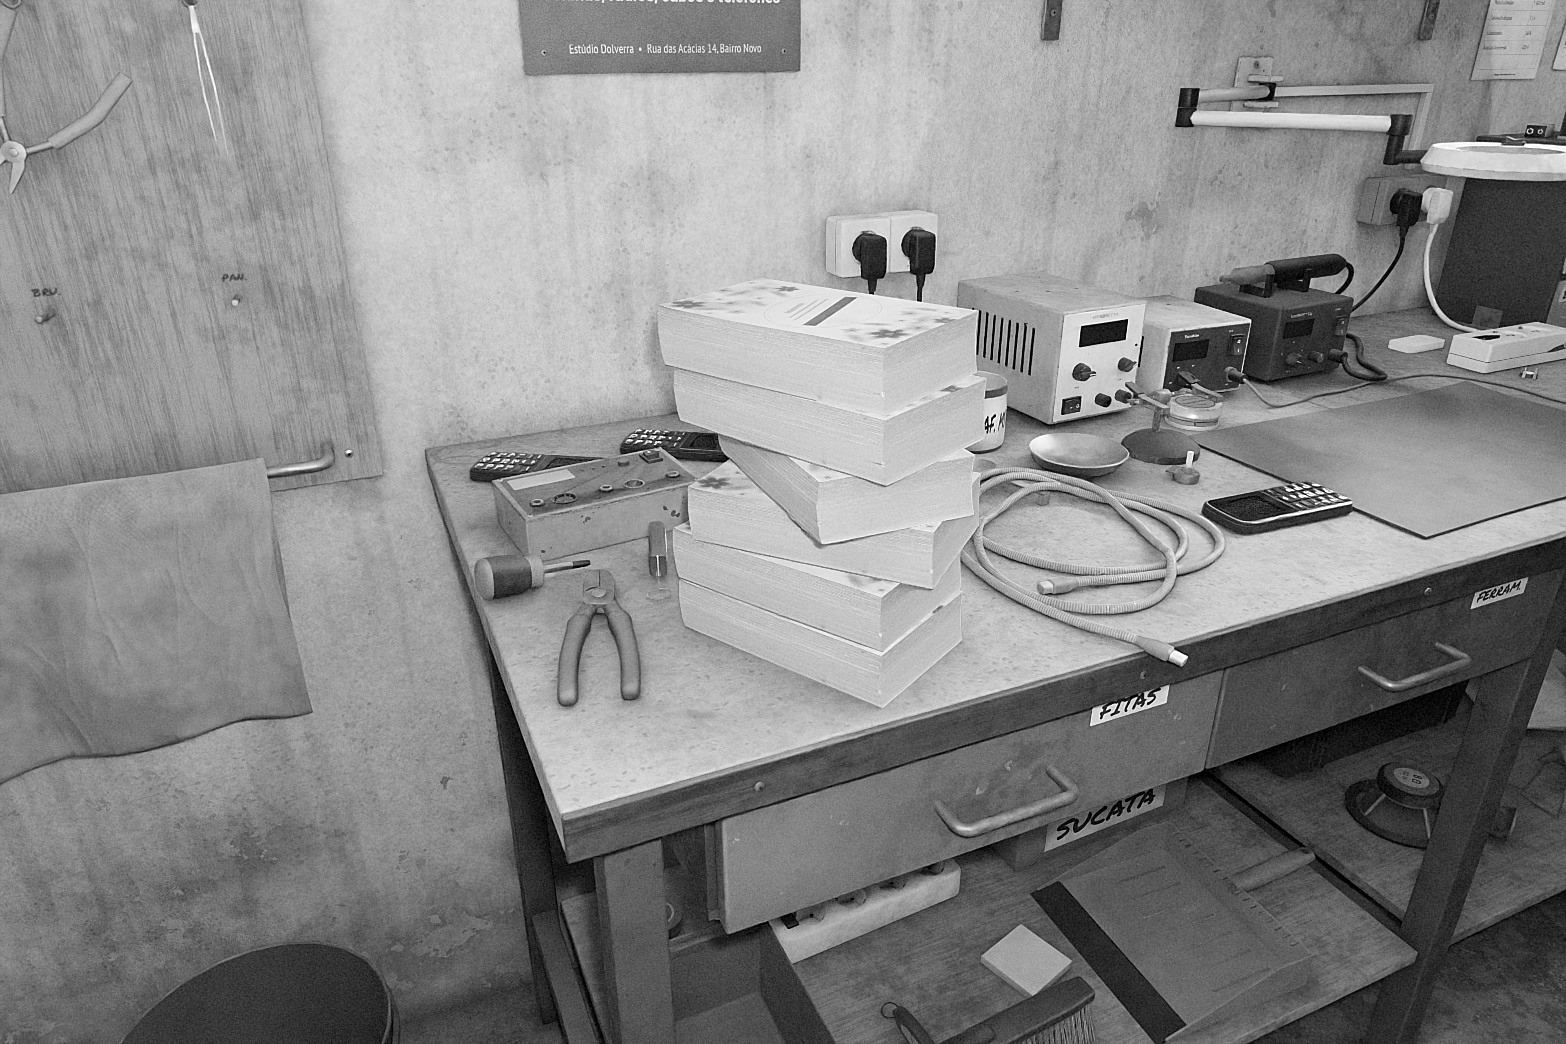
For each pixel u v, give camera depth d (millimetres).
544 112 1050
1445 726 1665
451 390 1117
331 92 968
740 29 1096
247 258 975
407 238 1042
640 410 1216
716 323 647
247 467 990
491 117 1032
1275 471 1045
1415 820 1443
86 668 988
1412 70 1512
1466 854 1181
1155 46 1317
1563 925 1570
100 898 1172
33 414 952
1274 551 889
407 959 1377
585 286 1134
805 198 1201
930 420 622
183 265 956
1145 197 1401
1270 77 1356
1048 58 1261
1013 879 1363
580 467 957
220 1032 1157
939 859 778
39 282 916
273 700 1081
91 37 867
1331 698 915
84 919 1173
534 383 1152
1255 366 1324
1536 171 1009
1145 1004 1180
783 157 1171
